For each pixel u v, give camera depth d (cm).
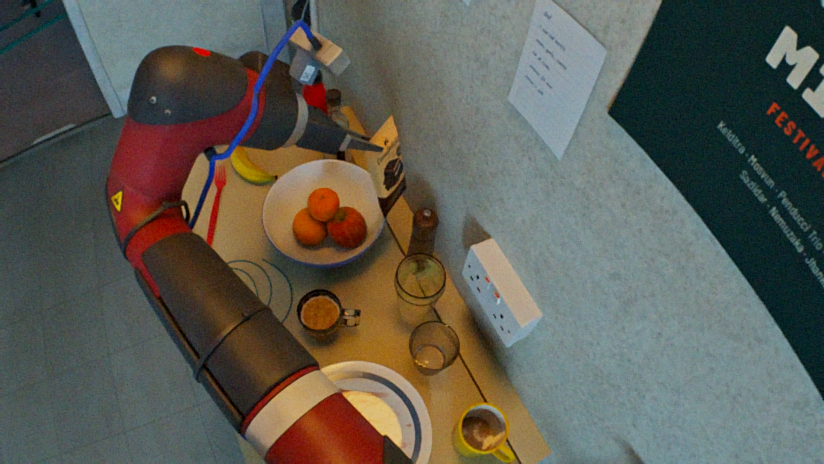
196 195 100.1
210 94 39.1
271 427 32.3
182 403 142.5
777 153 25.6
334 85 126.9
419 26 68.4
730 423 36.0
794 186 25.0
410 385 78.4
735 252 31.5
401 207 102.8
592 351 55.6
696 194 33.7
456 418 78.8
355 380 78.6
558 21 41.2
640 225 41.4
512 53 50.3
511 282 67.2
